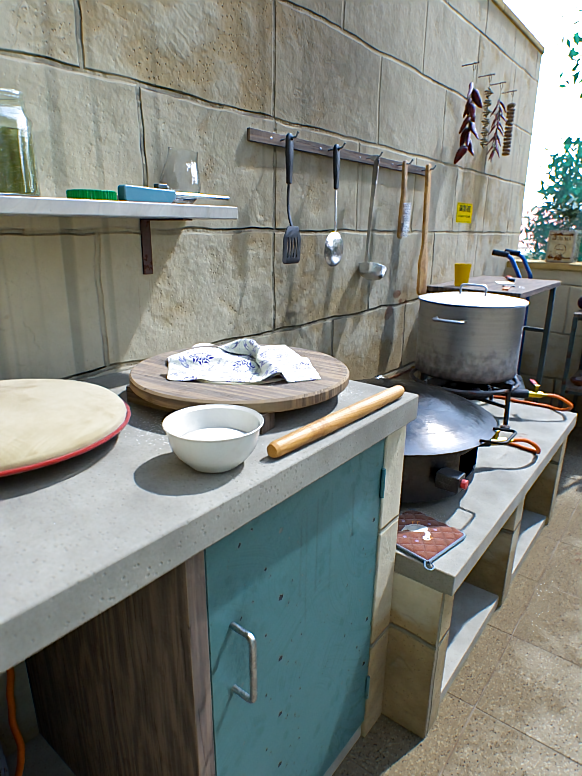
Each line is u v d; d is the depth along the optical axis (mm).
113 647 770
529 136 3003
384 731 1194
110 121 985
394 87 1752
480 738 1178
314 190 1518
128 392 909
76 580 455
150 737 765
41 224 921
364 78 1606
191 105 1123
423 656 1119
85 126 949
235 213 1072
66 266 973
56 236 947
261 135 1290
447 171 2210
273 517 718
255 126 1284
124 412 751
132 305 1105
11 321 913
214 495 602
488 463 1525
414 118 1900
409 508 1275
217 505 584
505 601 1622
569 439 2898
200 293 1249
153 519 551
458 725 1209
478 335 1689
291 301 1535
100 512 562
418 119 1925
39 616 431
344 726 1076
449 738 1178
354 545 940
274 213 1401
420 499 1242
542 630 1504
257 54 1242
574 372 3024
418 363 1876
